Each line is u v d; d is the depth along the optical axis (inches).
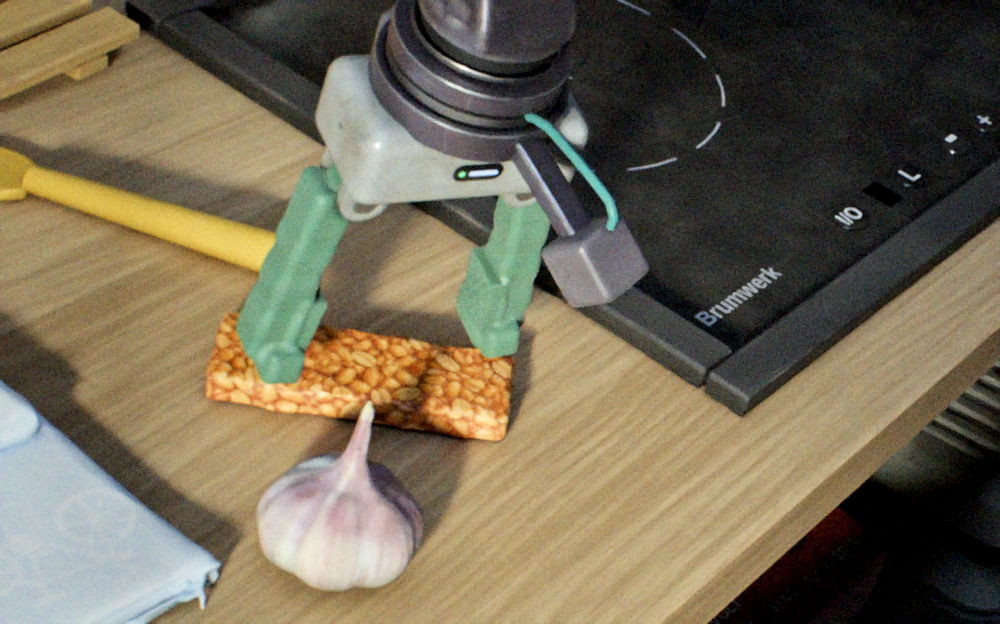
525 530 30.78
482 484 31.32
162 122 36.43
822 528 47.88
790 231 38.59
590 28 42.55
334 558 27.85
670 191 38.60
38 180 33.54
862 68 44.20
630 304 34.99
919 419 36.77
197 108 37.04
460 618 29.07
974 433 52.91
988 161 42.50
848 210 39.57
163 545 28.05
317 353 31.82
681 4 44.35
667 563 31.01
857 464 34.78
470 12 26.06
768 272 37.35
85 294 32.36
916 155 41.94
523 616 29.41
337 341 32.18
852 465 34.54
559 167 27.49
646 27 43.18
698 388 34.48
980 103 44.34
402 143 26.97
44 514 27.95
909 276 37.95
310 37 39.54
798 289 37.19
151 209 33.51
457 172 27.79
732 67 42.80
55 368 30.89
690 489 32.45
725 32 43.89
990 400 54.31
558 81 27.33
